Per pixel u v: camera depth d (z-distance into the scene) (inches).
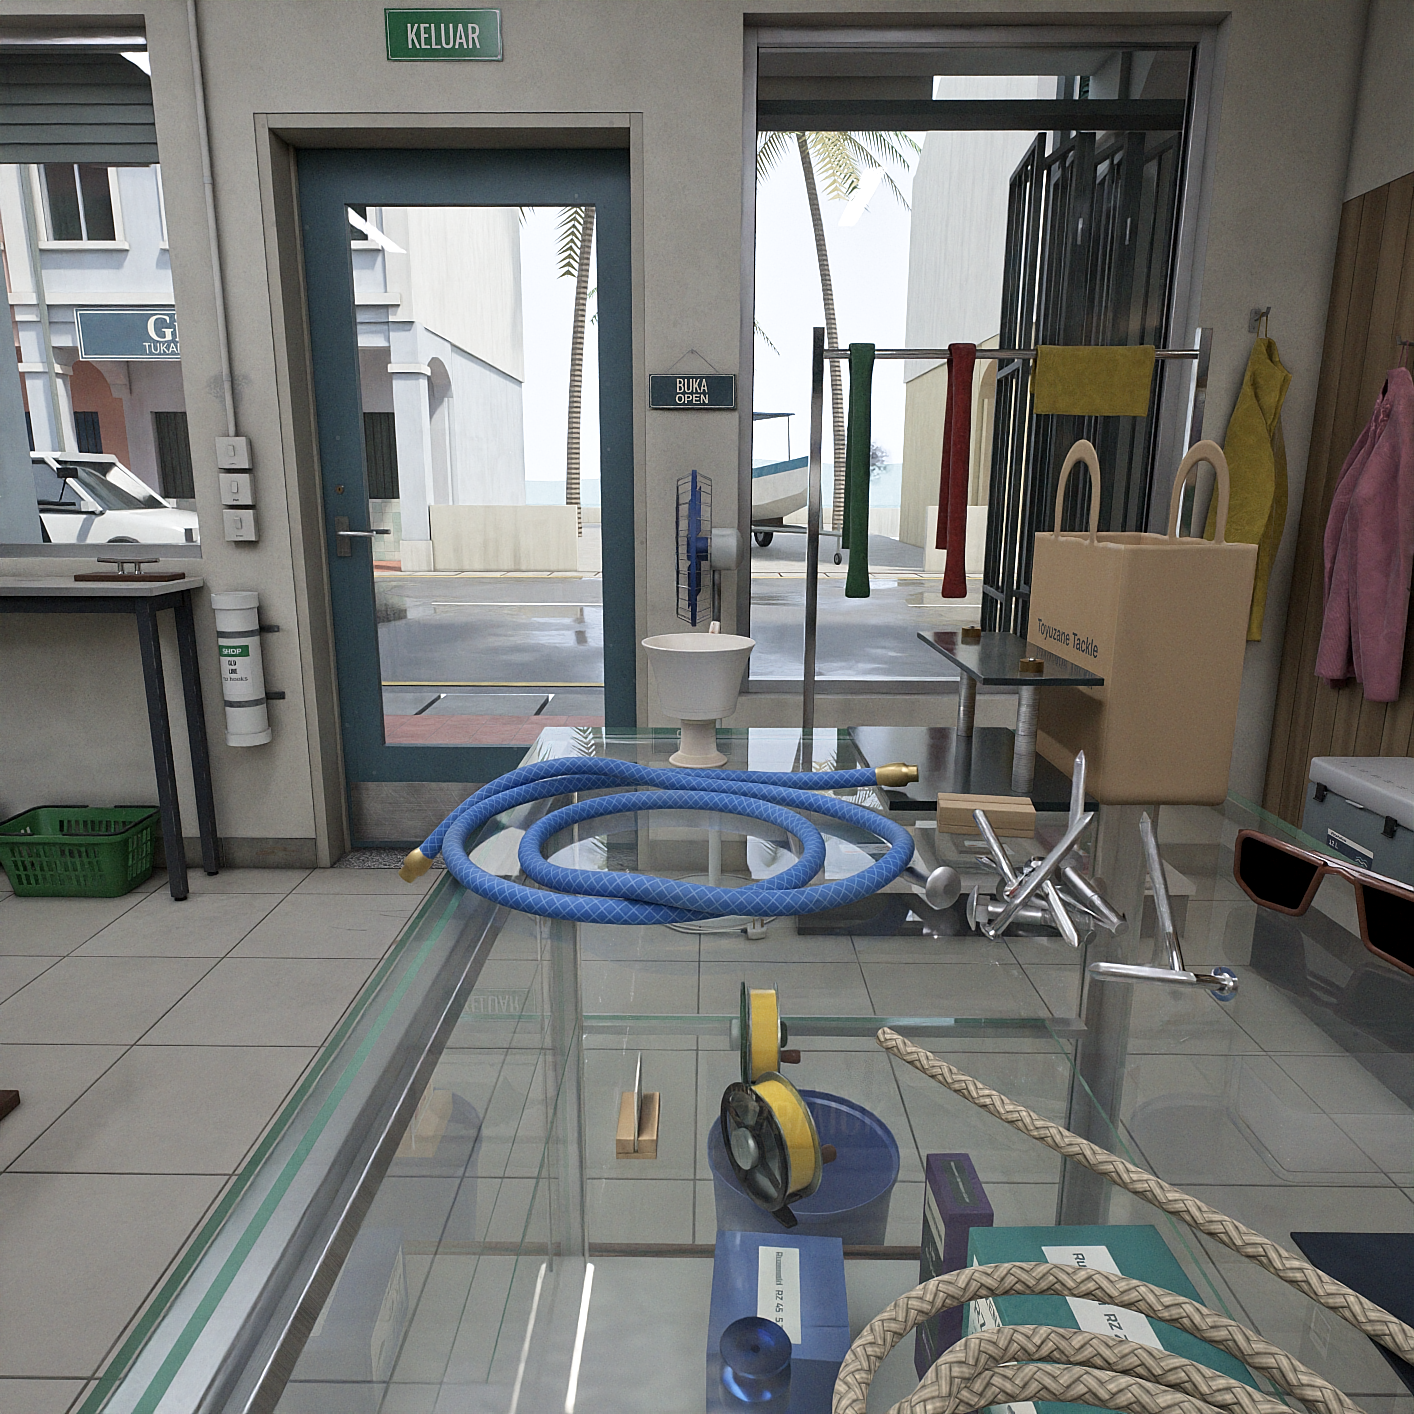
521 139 106.36
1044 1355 10.78
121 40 103.90
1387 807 77.64
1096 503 30.92
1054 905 20.68
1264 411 104.14
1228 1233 12.61
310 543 114.66
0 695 116.71
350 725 123.68
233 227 105.09
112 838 109.20
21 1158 68.81
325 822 119.89
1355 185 101.27
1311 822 87.40
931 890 22.71
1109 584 29.84
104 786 119.05
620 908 21.77
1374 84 98.45
